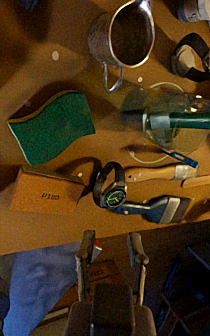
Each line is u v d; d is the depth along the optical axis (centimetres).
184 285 279.6
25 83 26.1
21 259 56.5
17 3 22.6
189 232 223.0
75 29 26.1
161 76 34.8
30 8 20.6
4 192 30.9
